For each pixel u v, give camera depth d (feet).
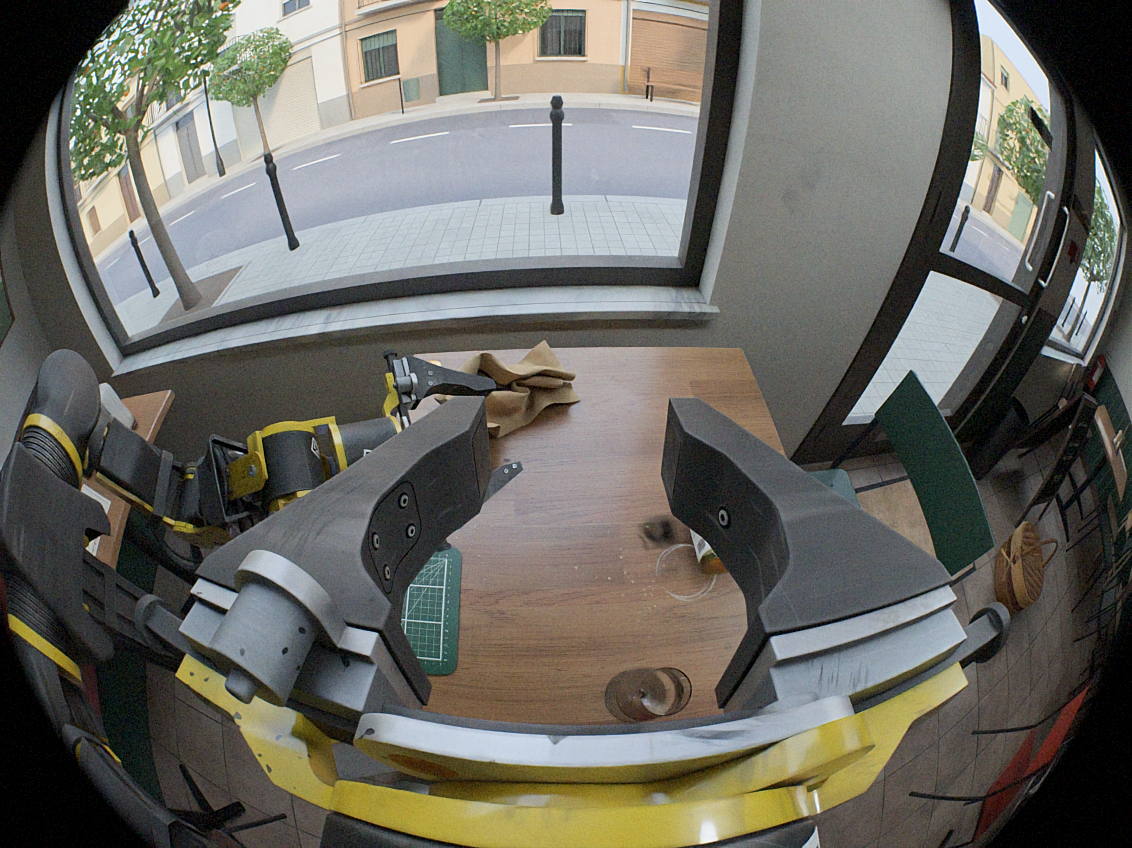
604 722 1.313
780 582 0.177
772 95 1.659
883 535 0.193
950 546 1.832
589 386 2.411
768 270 2.669
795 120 1.764
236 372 3.021
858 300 2.851
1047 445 4.910
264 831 1.538
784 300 2.880
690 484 0.328
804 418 4.104
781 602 0.165
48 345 1.777
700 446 0.309
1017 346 3.198
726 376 2.481
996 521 4.011
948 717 2.290
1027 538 2.944
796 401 3.863
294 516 0.217
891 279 2.650
